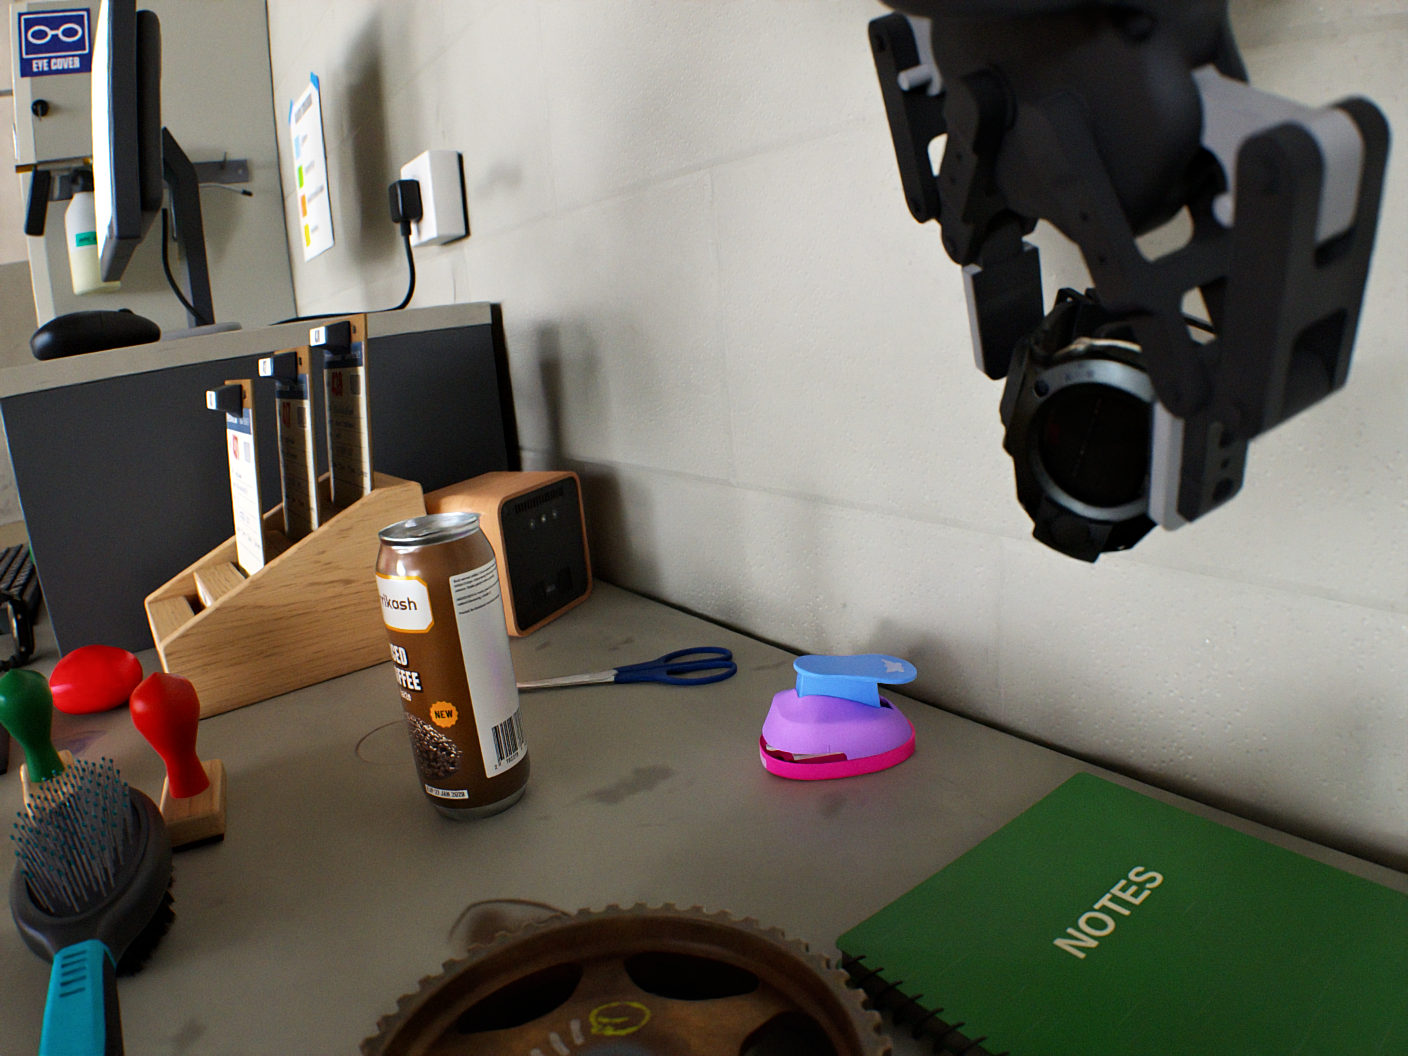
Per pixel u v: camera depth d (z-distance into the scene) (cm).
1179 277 15.2
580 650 56.7
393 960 28.5
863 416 45.6
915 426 43.0
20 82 111.5
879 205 41.3
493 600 36.2
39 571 56.4
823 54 41.6
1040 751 39.0
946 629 44.3
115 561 60.1
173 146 80.6
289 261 146.7
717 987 25.7
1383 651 27.1
